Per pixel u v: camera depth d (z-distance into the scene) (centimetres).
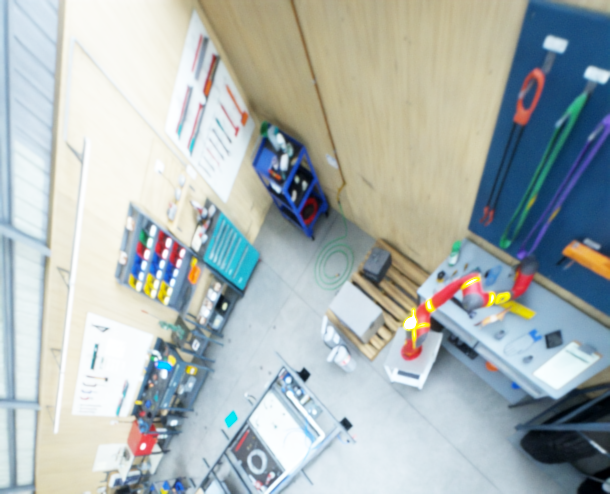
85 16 182.4
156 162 259.4
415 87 126.4
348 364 297.8
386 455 314.6
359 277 291.5
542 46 83.8
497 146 117.1
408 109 138.2
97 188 249.8
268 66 200.9
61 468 512.0
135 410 511.8
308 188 272.6
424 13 101.7
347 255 310.2
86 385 400.3
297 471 334.7
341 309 278.4
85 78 200.9
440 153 143.6
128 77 212.4
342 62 147.3
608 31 72.3
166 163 264.9
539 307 160.1
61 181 232.9
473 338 185.4
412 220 209.9
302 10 141.6
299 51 165.4
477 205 149.5
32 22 182.8
